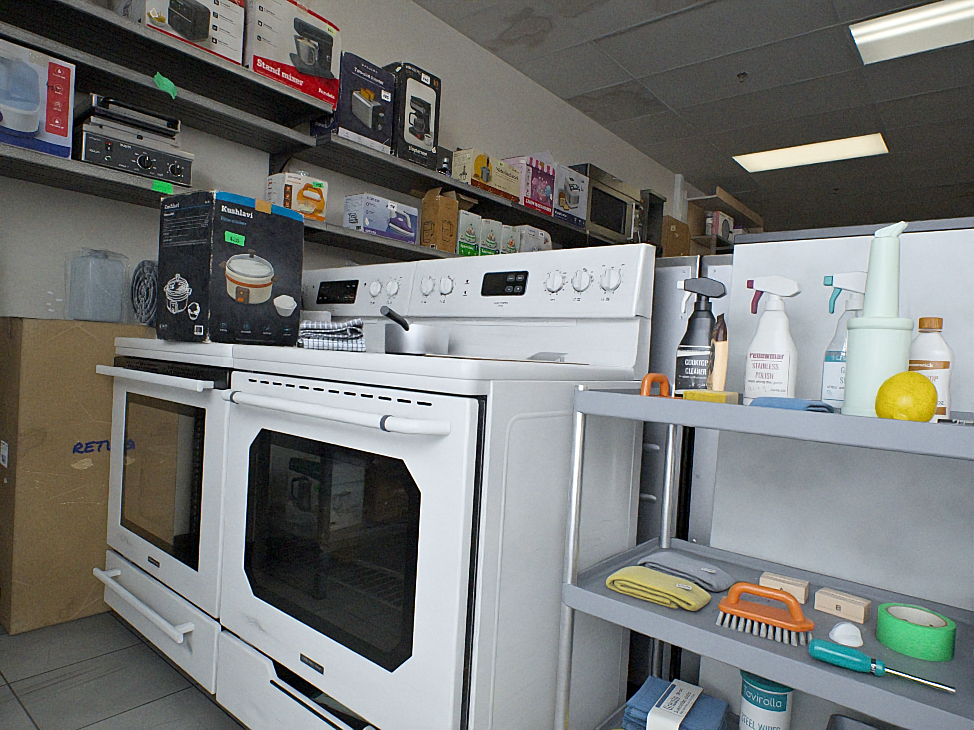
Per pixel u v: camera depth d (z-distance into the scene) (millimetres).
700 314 1272
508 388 1035
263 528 1388
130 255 2343
